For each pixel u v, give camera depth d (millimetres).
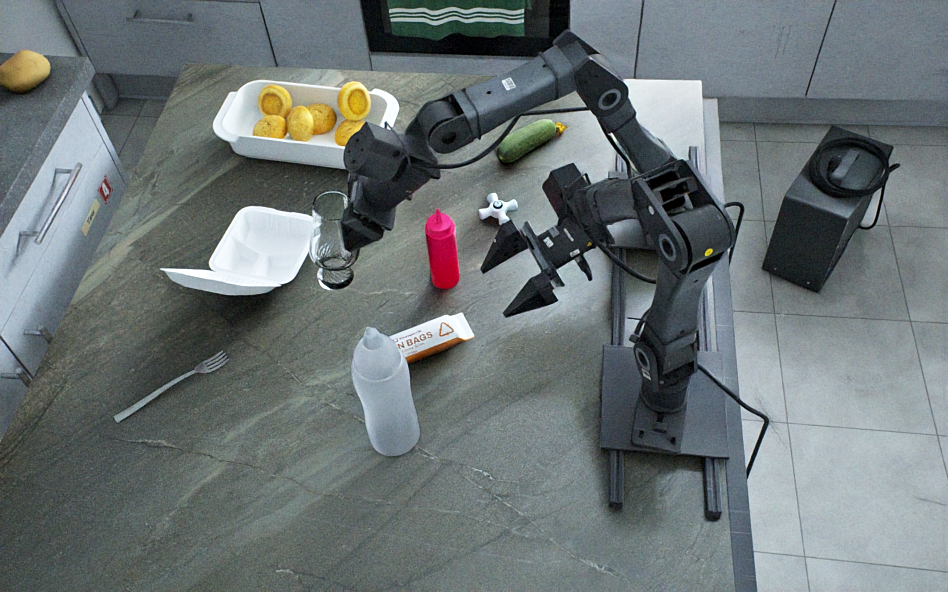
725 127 2930
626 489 1387
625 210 1243
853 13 2537
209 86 2027
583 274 1649
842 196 2309
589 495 1384
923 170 2768
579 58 1347
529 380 1515
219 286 1483
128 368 1570
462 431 1462
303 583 1322
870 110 2861
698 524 1349
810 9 2539
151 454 1465
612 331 1546
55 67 1799
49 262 1790
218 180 1844
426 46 2766
